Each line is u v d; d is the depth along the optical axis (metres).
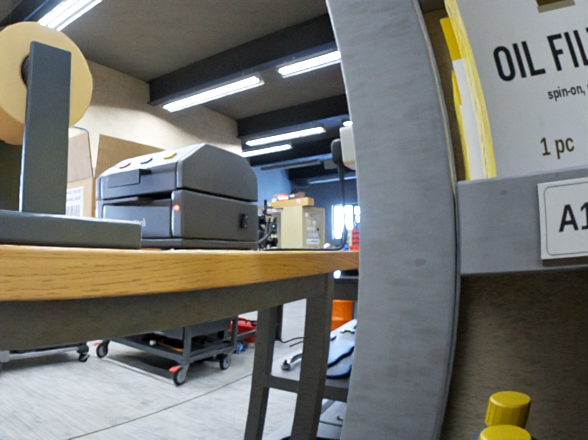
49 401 2.114
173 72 5.335
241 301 0.398
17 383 2.406
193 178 0.542
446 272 0.082
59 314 0.271
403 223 0.097
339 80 4.842
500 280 0.289
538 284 0.239
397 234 0.099
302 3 3.335
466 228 0.079
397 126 0.101
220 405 1.974
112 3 3.850
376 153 0.107
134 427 1.758
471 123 0.162
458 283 0.320
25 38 0.306
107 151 0.830
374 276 0.104
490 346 0.283
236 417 1.781
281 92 5.587
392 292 0.097
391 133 0.103
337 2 0.119
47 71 0.295
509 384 0.244
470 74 0.129
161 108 5.904
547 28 0.067
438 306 0.083
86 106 0.328
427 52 0.091
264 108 6.338
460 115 0.235
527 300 0.250
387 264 0.100
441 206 0.086
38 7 3.392
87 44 4.769
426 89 0.092
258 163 9.162
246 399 2.023
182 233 0.520
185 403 2.050
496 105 0.092
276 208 7.839
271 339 0.756
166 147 5.868
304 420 0.528
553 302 0.215
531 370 0.221
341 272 0.677
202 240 0.542
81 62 0.330
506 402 0.132
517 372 0.239
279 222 8.187
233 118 7.007
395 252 0.099
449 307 0.080
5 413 1.905
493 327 0.286
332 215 9.884
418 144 0.094
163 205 0.554
